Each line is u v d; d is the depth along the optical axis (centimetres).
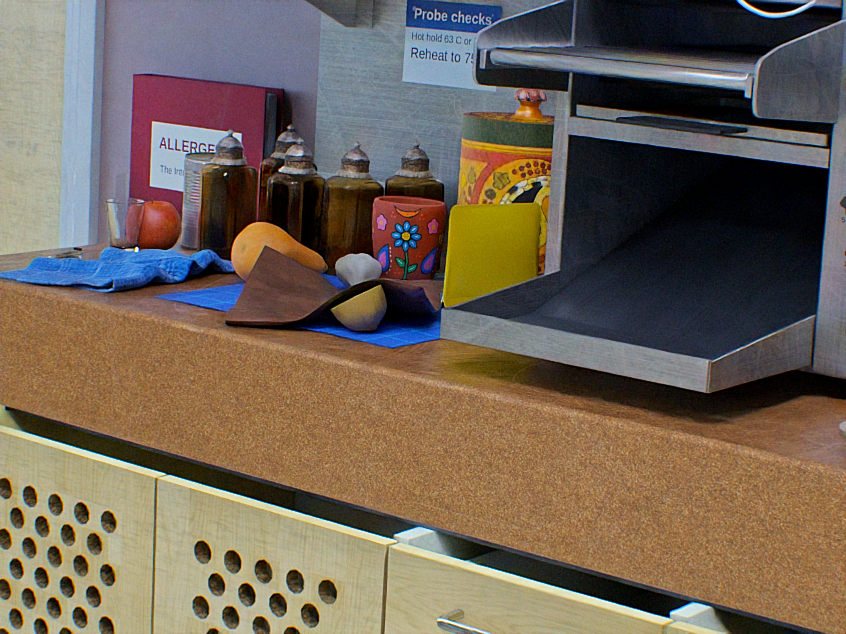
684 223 206.4
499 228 208.9
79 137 298.1
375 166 266.0
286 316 200.8
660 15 203.8
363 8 264.1
